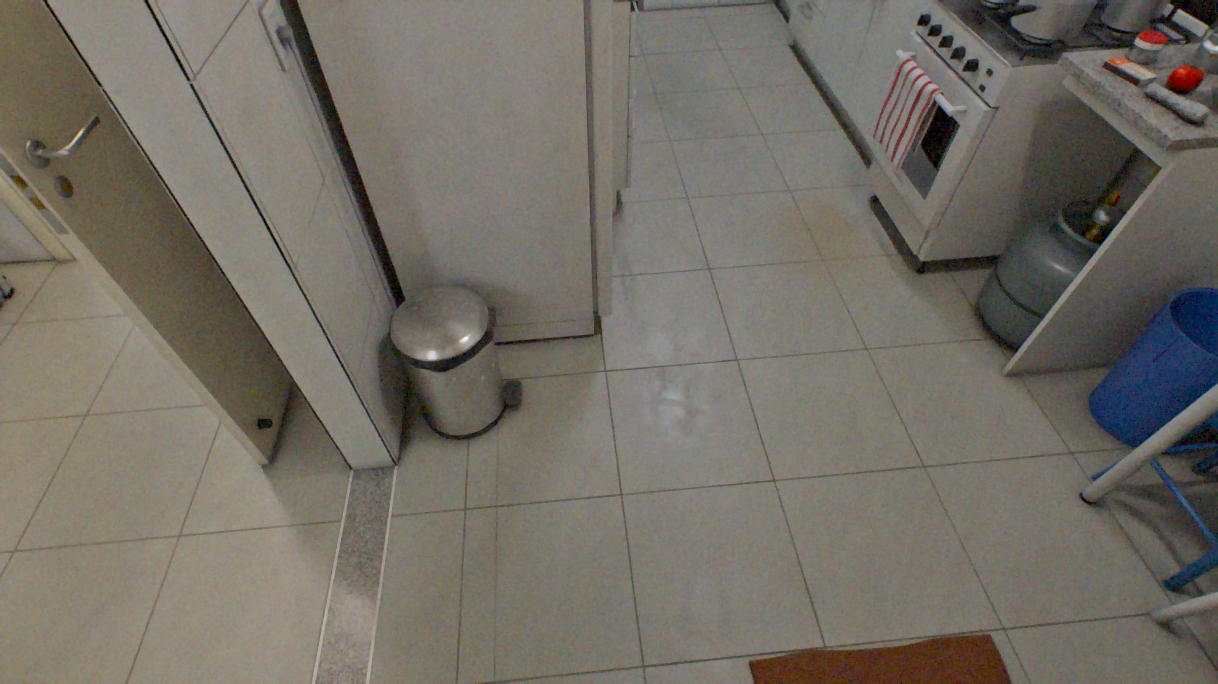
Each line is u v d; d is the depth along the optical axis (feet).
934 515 5.672
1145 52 5.142
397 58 4.554
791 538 5.565
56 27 3.905
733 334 7.143
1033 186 6.704
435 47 4.518
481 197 5.546
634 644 5.021
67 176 3.896
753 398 6.557
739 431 6.299
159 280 4.701
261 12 3.922
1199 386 5.291
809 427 6.310
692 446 6.199
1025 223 7.111
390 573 5.441
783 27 12.335
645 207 8.704
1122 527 5.560
